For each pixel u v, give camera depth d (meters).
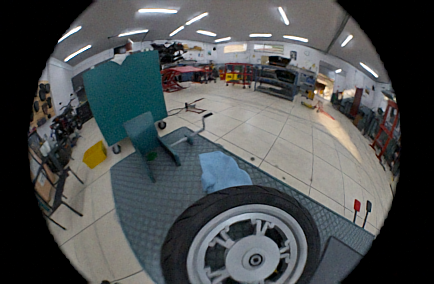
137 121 0.435
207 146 0.555
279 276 0.079
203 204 0.230
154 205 0.300
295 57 3.471
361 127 1.216
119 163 0.445
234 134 0.964
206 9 1.503
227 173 0.392
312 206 0.250
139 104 0.737
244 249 0.146
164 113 0.968
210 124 1.121
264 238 0.159
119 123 0.657
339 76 3.352
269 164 0.670
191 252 0.139
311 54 2.669
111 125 0.603
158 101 0.863
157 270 0.121
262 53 4.662
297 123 1.188
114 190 0.314
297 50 3.118
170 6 1.035
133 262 0.174
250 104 1.699
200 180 0.395
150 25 1.761
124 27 1.105
